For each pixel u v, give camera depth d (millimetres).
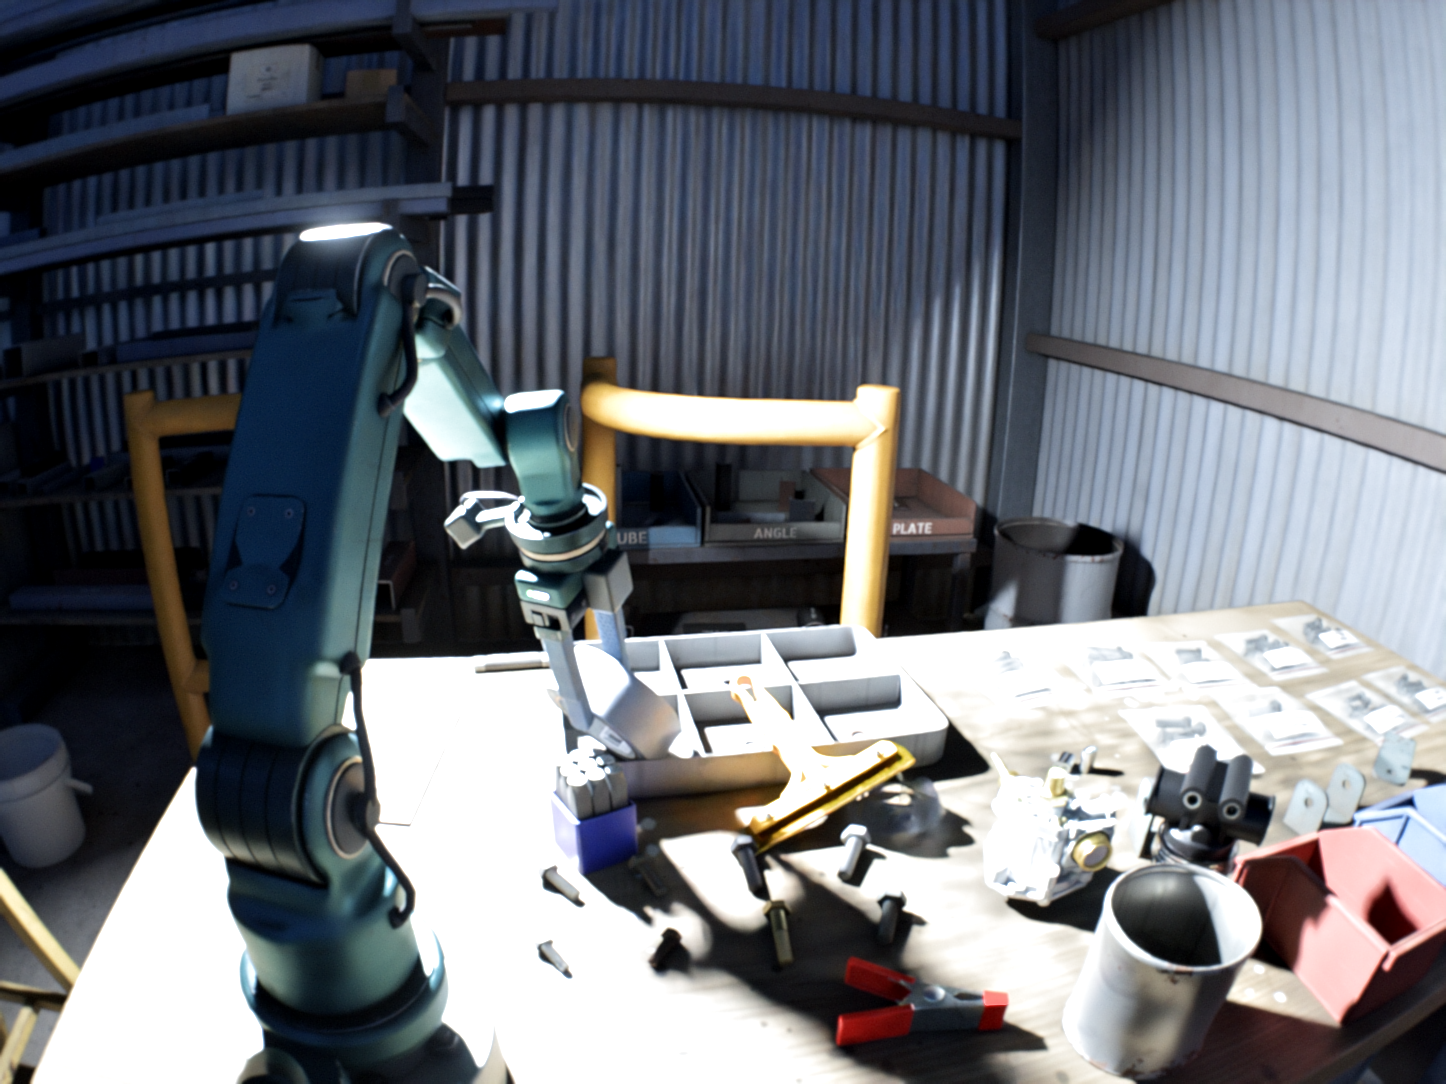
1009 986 481
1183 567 2267
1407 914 432
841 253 2781
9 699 1990
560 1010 457
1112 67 2307
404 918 333
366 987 319
